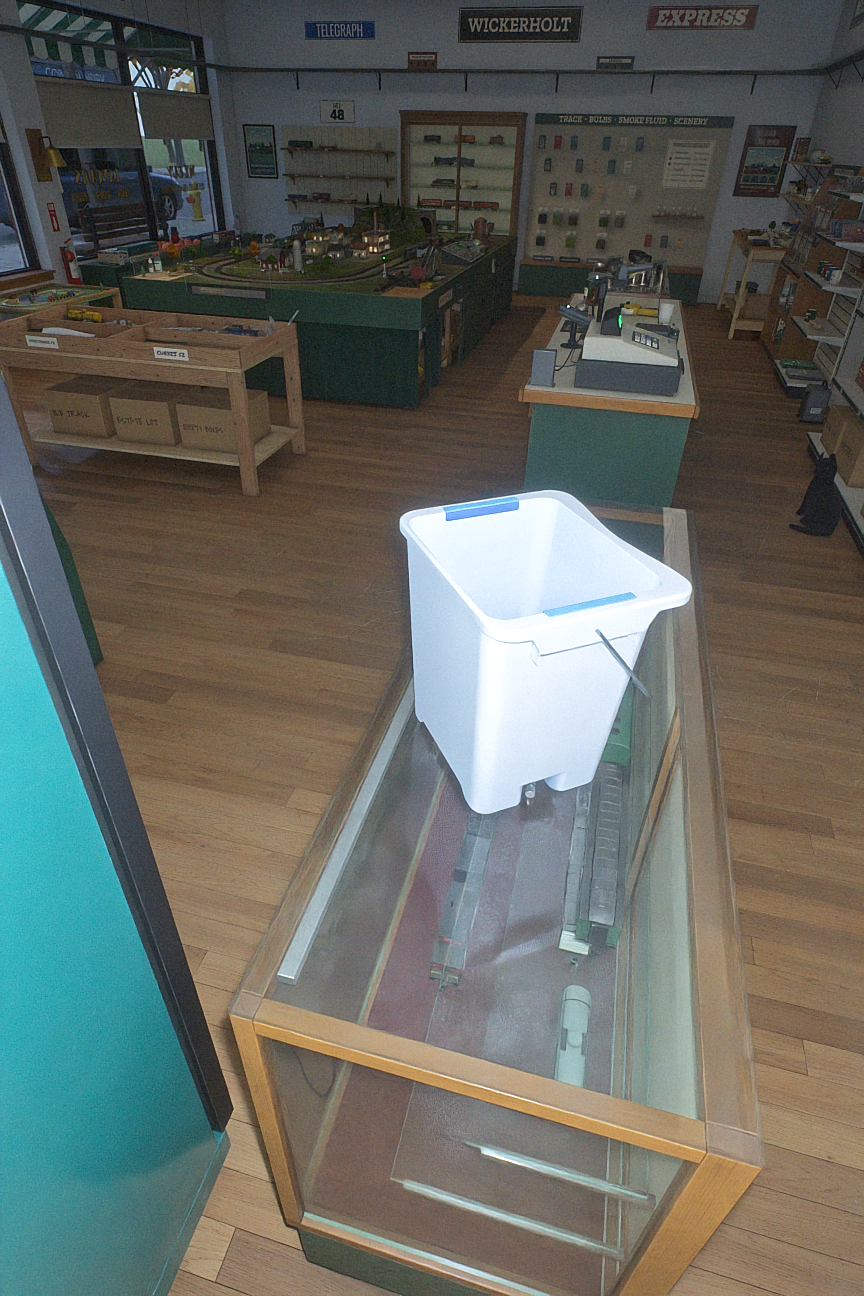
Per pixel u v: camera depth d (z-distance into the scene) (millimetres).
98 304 7716
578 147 9050
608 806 1204
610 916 1038
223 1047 1637
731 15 8043
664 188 9061
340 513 3987
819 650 2990
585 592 1018
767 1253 1352
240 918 1909
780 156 8616
